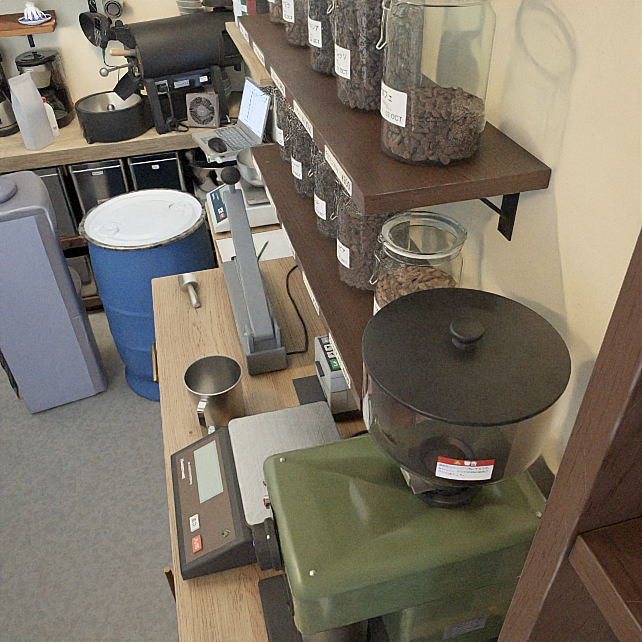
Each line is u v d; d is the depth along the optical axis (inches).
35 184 85.24
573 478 10.84
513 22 27.17
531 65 26.45
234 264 62.48
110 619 71.97
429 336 22.98
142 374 97.14
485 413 20.07
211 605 37.13
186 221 87.35
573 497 10.95
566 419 28.82
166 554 78.51
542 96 26.10
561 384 21.05
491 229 32.71
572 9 23.18
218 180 106.88
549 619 13.54
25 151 98.76
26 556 78.73
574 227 25.59
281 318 59.40
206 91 108.14
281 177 53.53
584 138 23.91
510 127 29.03
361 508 26.51
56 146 99.98
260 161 56.36
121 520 82.68
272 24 48.90
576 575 12.44
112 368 107.00
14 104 94.71
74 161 100.42
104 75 98.37
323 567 24.39
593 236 24.47
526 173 26.09
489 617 31.50
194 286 63.02
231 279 60.35
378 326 23.79
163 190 95.21
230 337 57.34
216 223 78.00
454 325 22.29
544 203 27.42
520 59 27.18
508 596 30.50
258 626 36.04
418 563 24.63
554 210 26.77
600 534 11.23
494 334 22.96
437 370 21.54
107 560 78.04
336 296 39.35
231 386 49.77
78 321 92.30
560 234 26.66
